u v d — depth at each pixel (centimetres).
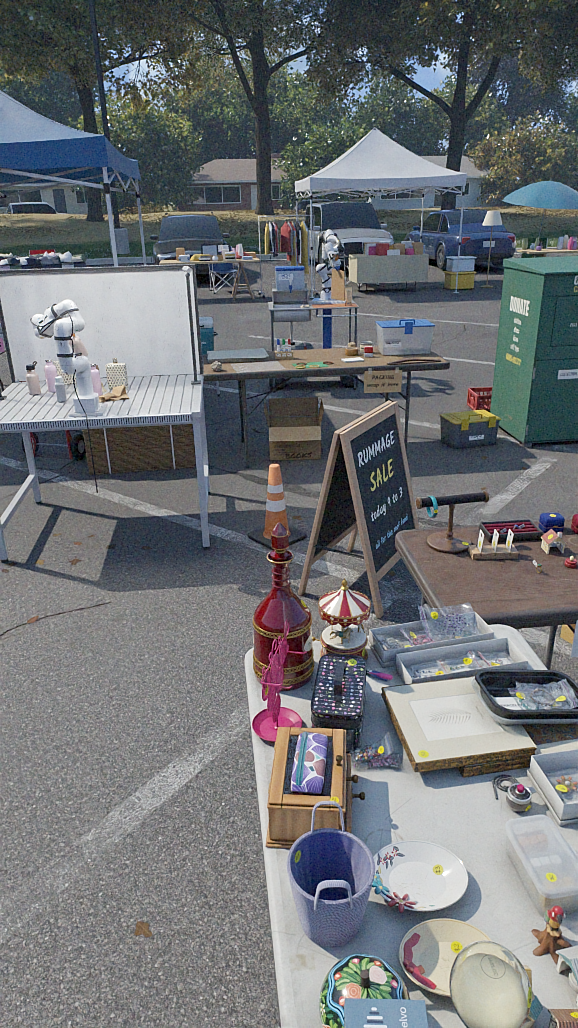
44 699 282.8
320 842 116.0
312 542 335.6
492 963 81.8
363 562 384.1
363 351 541.9
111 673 297.6
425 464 524.5
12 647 317.0
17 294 420.7
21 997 176.1
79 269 415.9
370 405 680.2
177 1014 171.5
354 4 2838.2
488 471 508.0
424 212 3531.4
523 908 116.0
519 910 115.7
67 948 187.5
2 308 423.9
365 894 105.8
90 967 182.6
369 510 324.8
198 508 457.9
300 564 383.6
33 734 264.1
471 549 230.1
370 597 349.9
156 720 269.7
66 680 293.9
